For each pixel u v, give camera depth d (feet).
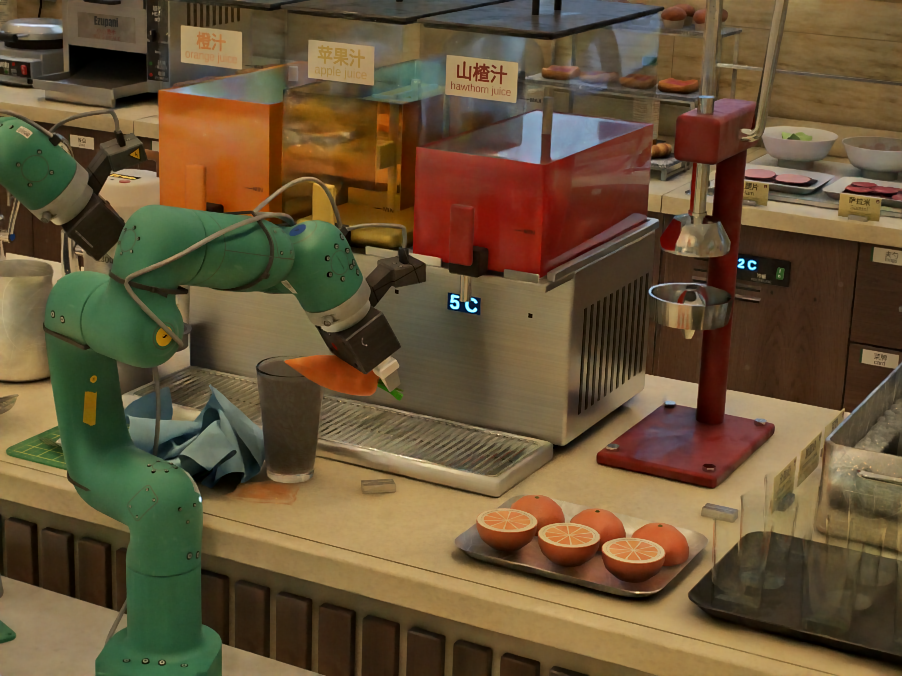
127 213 9.013
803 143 13.812
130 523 6.157
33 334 8.540
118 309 5.841
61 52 17.005
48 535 7.491
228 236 6.014
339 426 8.134
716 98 14.392
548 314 7.747
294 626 6.981
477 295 7.892
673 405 8.392
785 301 12.973
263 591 7.015
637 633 6.258
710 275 8.030
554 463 7.817
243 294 8.499
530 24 7.330
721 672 6.109
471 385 8.022
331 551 6.836
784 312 12.997
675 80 14.304
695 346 13.398
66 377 6.200
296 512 7.190
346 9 7.601
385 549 6.872
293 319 8.397
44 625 7.025
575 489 7.533
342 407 8.194
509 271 7.448
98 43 16.233
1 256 10.432
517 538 6.761
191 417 8.070
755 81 15.060
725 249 7.571
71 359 6.170
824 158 14.743
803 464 7.641
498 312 7.863
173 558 6.152
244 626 7.102
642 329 8.499
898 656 6.024
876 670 6.054
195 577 6.247
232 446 7.285
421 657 6.725
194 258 5.904
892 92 14.538
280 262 6.171
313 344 8.378
